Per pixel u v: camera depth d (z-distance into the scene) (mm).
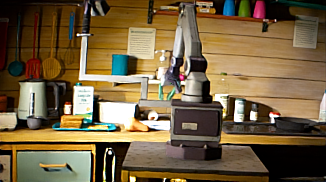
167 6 2871
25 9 2727
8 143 2364
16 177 2411
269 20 3027
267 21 3024
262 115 3336
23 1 2711
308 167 3519
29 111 2529
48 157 2427
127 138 2515
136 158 2139
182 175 2044
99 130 2521
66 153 2452
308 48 3331
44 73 2788
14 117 2367
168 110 3140
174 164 2089
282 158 3446
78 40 2873
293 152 3461
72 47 2873
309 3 3079
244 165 2174
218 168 2084
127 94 3039
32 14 2748
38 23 2773
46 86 2604
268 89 3310
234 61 3200
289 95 3363
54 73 2871
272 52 3262
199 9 2926
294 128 2987
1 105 2624
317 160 3529
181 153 2184
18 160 2381
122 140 2510
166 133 2611
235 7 3123
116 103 2783
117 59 2876
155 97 3097
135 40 2979
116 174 2895
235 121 3190
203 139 2203
